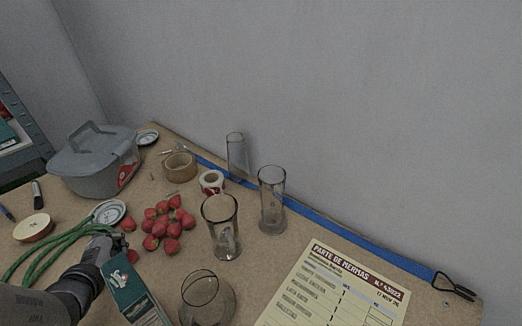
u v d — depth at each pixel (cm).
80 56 130.5
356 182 54.4
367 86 42.8
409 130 41.9
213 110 75.9
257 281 53.5
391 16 35.7
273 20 48.0
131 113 122.8
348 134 49.8
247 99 63.7
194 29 63.5
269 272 54.9
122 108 127.8
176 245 58.4
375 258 55.8
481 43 31.3
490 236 42.0
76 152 69.6
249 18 51.3
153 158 88.3
